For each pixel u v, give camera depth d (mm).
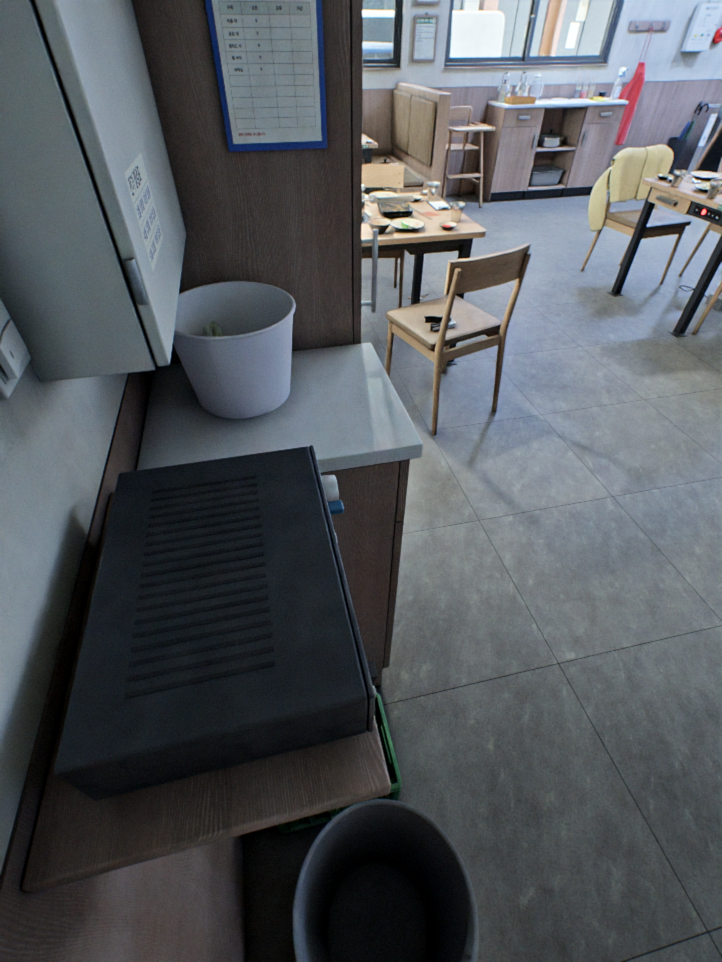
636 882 1078
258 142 753
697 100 5595
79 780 326
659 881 1080
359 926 1021
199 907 728
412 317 2199
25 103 337
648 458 2149
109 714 337
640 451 2186
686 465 2114
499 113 4949
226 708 339
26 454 426
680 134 5612
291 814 360
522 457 2155
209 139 743
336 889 1061
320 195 829
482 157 4995
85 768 315
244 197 806
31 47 320
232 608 398
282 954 994
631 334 3039
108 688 350
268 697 345
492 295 3501
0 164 356
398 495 852
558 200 5490
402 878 1078
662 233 3353
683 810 1177
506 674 1423
